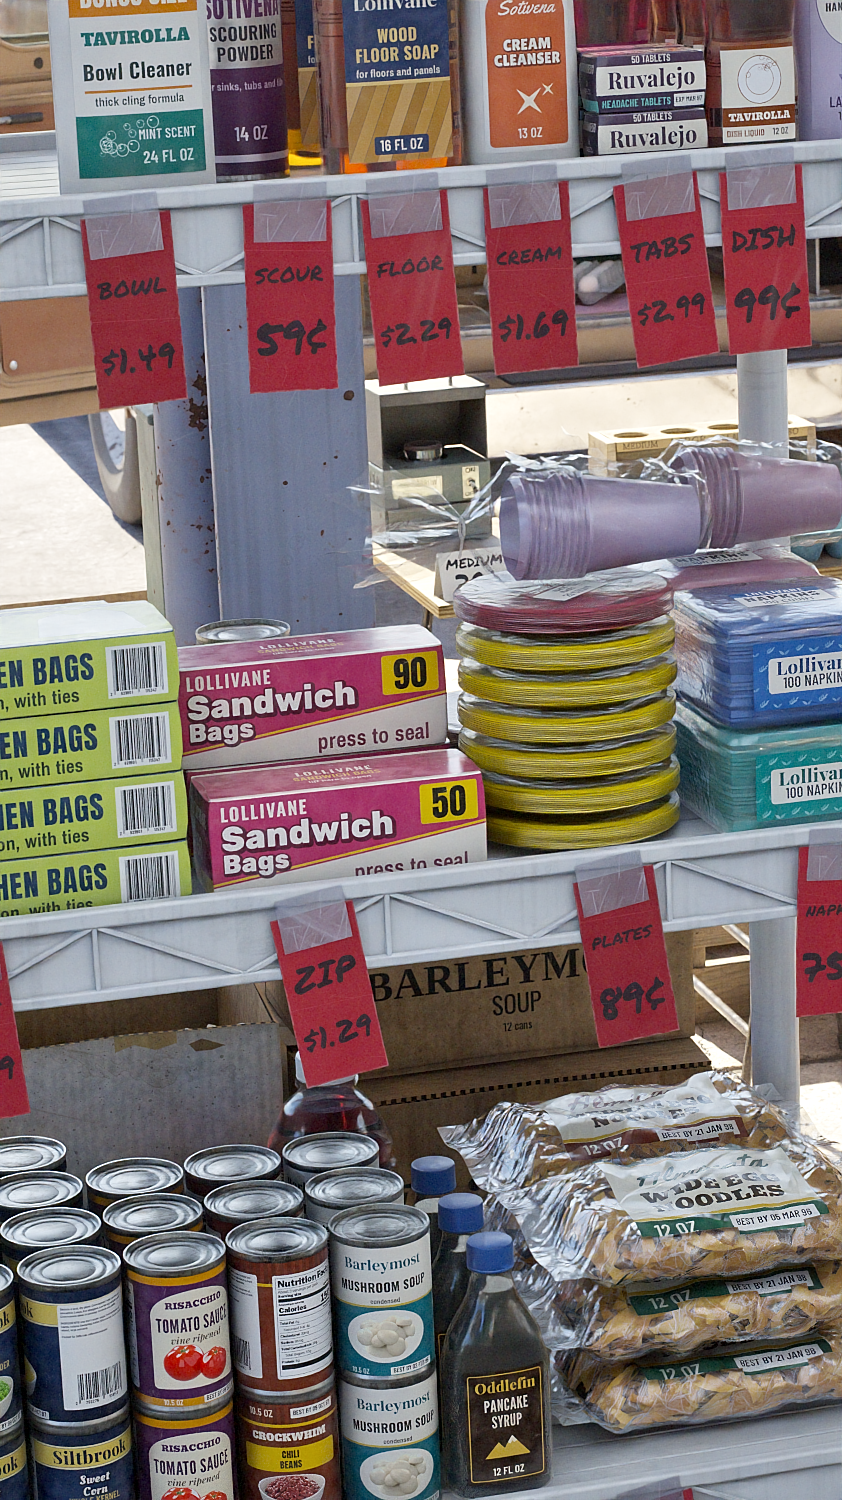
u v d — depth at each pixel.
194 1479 2.490
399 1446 2.523
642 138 2.351
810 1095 4.797
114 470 8.529
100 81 2.265
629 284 2.347
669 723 2.509
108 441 8.596
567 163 2.320
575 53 2.345
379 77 2.306
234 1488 2.516
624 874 2.442
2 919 2.351
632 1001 2.466
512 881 2.430
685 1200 2.627
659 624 2.474
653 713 2.456
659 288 2.353
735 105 2.370
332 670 2.465
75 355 7.039
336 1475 2.533
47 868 2.365
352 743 2.481
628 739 2.482
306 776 2.435
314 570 3.346
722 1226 2.600
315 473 3.325
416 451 4.584
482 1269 2.525
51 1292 2.438
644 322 2.355
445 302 2.321
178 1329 2.462
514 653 2.429
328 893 2.395
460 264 2.319
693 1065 3.035
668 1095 2.818
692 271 2.356
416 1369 2.516
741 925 5.060
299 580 3.345
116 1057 2.910
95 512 8.670
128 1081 2.917
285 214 2.282
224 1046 2.926
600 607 2.422
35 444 9.558
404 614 7.526
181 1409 2.476
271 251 2.286
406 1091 2.995
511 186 2.313
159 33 2.266
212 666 2.448
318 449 3.321
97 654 2.338
